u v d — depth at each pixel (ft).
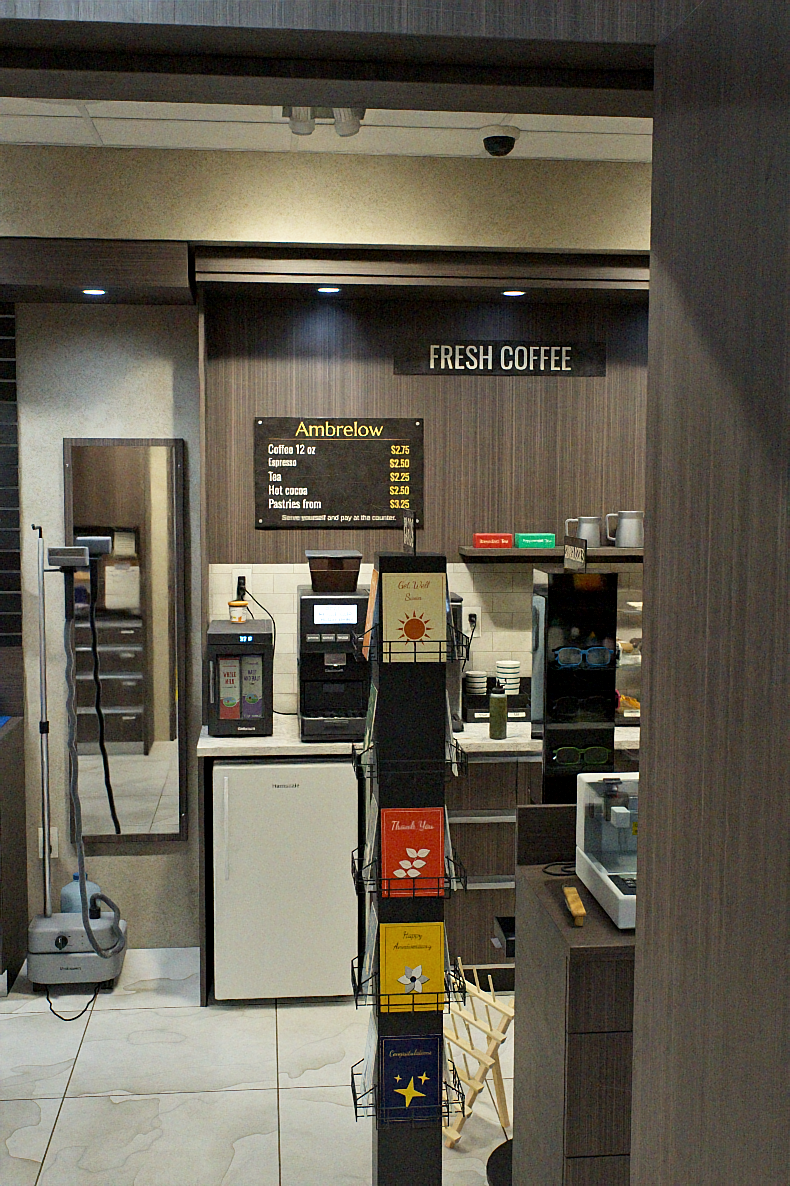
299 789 14.105
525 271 14.475
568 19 2.545
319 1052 13.258
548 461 16.012
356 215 13.932
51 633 15.666
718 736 2.235
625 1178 8.338
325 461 15.698
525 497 16.025
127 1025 13.888
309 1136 11.576
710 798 2.274
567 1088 8.242
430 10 2.517
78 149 13.586
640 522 15.763
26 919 15.821
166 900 16.106
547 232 14.153
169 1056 13.153
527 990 9.455
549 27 2.543
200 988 14.352
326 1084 12.564
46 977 14.588
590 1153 8.298
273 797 14.084
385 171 13.920
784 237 1.959
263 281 14.238
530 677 16.163
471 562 16.032
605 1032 8.243
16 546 15.456
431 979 8.732
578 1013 8.203
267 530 15.746
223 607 15.758
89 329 15.384
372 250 14.286
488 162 14.020
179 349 15.509
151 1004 14.440
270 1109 12.065
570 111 3.035
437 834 8.678
